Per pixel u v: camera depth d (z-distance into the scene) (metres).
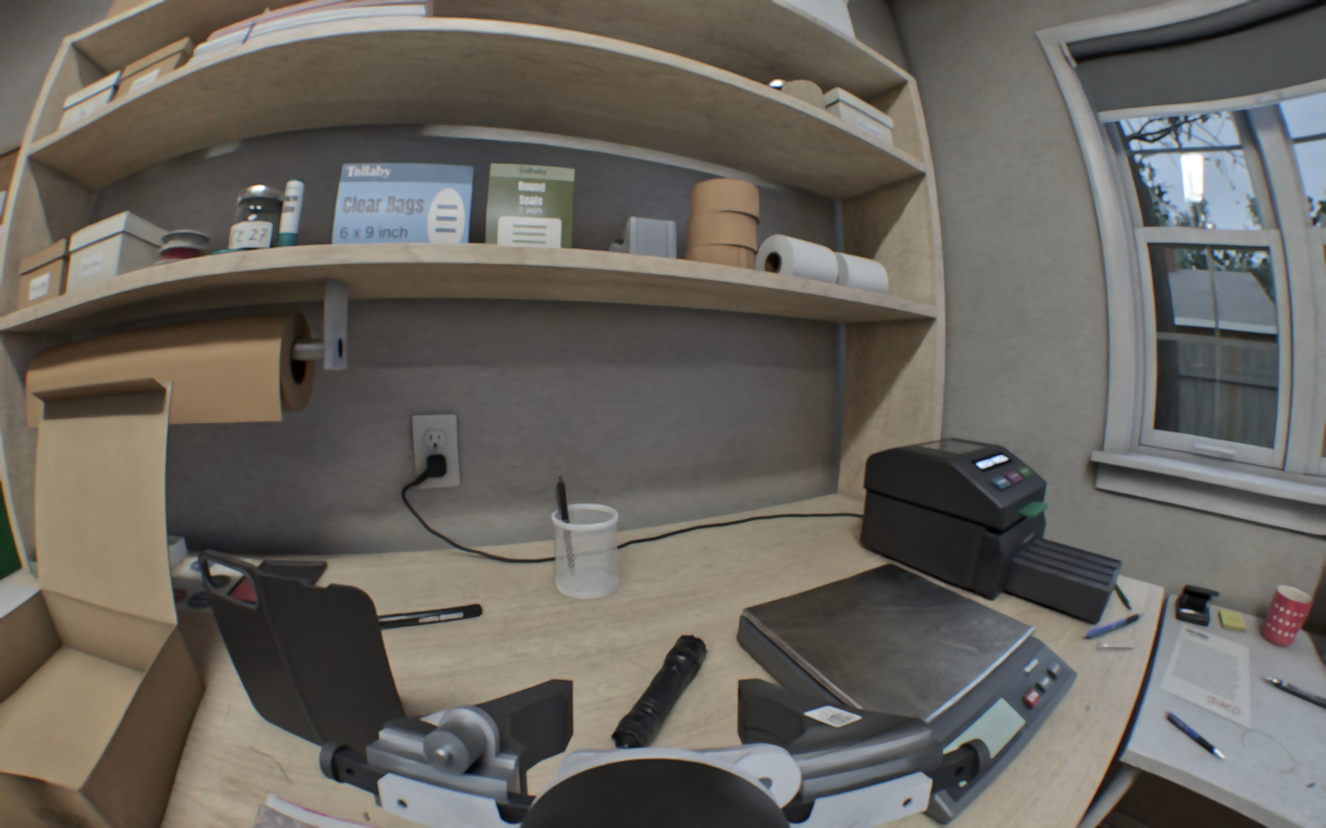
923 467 0.521
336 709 0.205
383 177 0.408
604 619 0.458
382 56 0.359
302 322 0.421
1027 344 0.856
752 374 0.845
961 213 0.992
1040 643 0.266
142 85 0.166
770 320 0.852
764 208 0.826
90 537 0.150
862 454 0.864
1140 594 0.289
